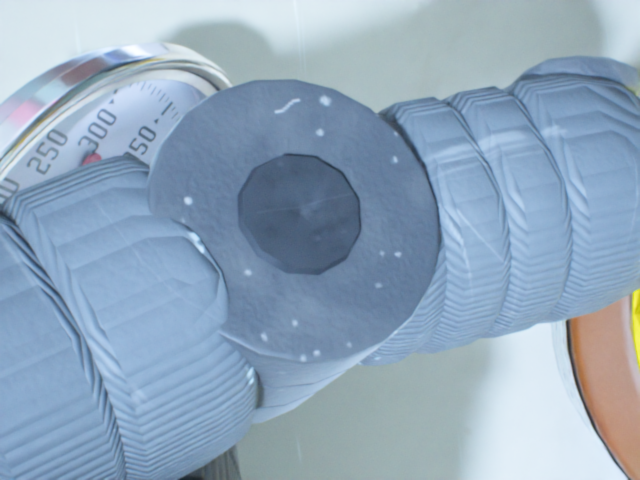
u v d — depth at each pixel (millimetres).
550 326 221
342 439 224
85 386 68
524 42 224
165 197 73
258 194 74
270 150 76
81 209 72
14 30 236
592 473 218
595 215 83
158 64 178
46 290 69
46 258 71
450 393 222
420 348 85
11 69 236
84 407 68
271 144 76
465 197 80
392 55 227
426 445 222
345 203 76
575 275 85
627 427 139
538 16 224
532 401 220
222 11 232
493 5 225
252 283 73
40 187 73
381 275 76
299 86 78
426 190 78
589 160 84
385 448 223
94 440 69
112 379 69
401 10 227
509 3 225
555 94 86
